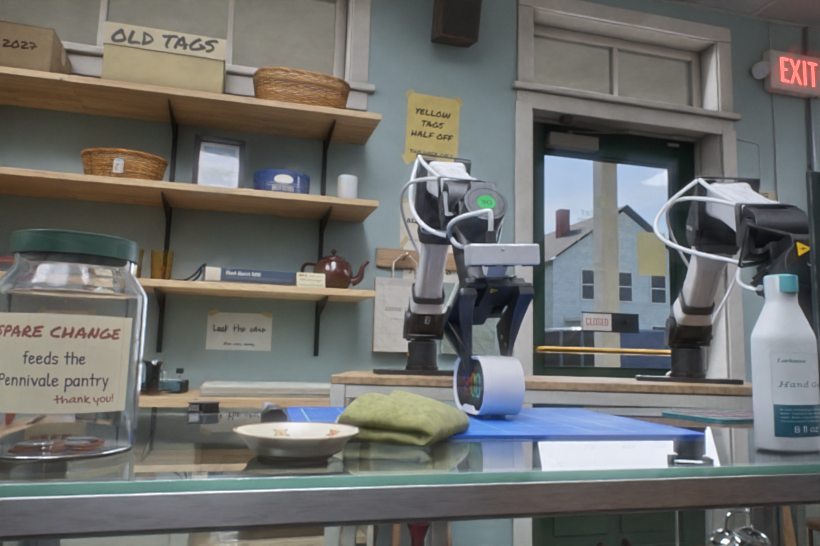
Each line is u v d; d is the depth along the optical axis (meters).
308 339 2.293
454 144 2.531
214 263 2.237
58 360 0.452
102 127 2.190
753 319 2.820
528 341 2.506
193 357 2.183
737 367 2.752
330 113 2.102
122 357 0.485
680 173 2.988
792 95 3.014
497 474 0.461
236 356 2.221
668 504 0.495
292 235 2.321
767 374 0.605
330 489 0.429
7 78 1.890
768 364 0.605
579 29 2.850
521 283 0.813
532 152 2.622
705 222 1.103
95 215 2.152
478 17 2.452
